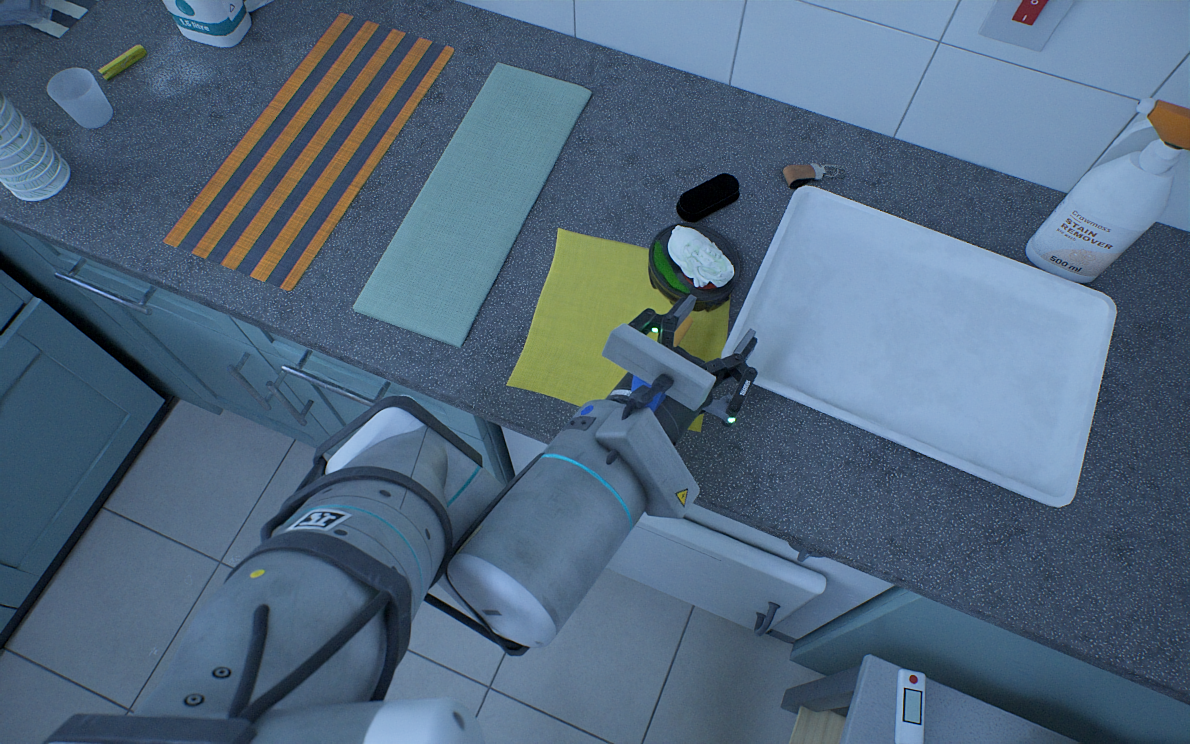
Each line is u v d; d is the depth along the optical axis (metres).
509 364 1.005
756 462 0.953
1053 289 1.011
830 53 1.080
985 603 0.886
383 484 0.554
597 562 0.621
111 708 1.680
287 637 0.398
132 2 1.264
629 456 0.637
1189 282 1.055
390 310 1.023
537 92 1.174
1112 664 0.861
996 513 0.927
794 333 1.018
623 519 0.640
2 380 1.422
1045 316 1.029
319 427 1.593
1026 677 1.131
